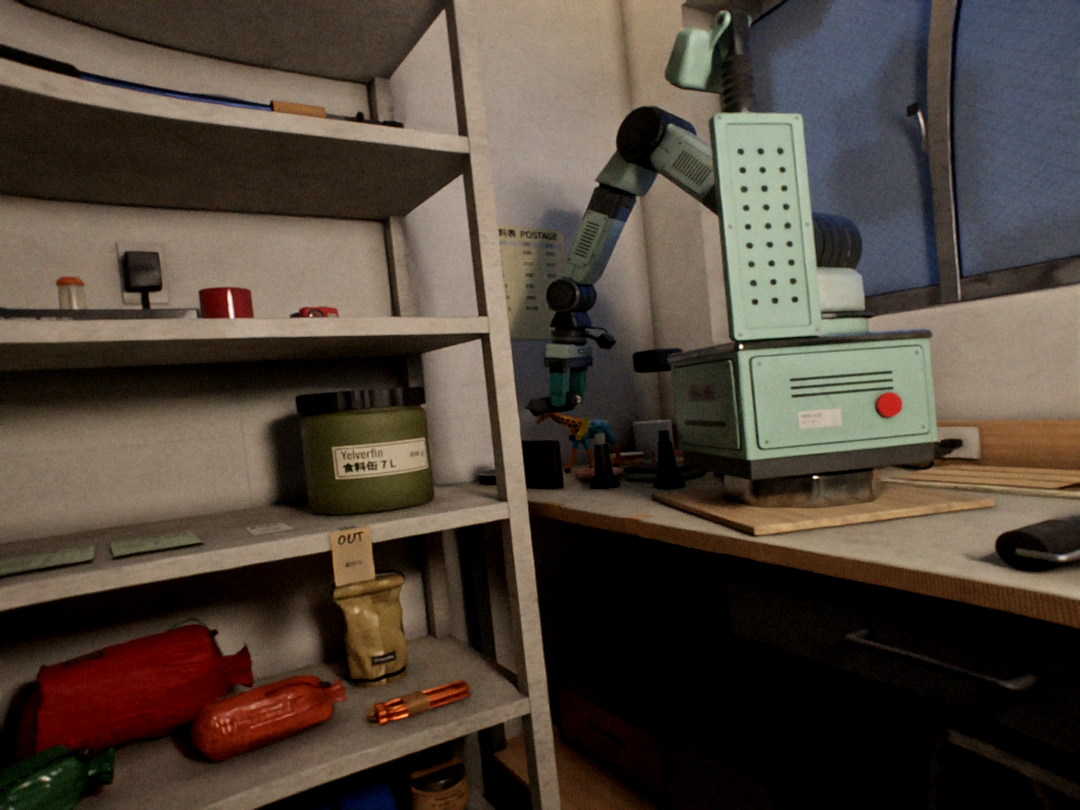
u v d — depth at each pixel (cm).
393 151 103.8
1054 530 57.2
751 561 77.0
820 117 147.2
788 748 129.5
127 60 120.6
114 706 100.8
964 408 115.6
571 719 145.3
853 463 83.7
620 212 118.4
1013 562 57.2
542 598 159.9
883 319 125.9
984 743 85.3
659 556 177.7
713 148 79.8
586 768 136.2
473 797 138.3
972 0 121.7
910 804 119.8
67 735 98.7
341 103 138.9
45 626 112.7
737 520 80.4
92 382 116.4
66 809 87.8
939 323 117.5
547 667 160.1
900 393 83.9
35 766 87.6
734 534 78.0
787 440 81.3
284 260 132.7
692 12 160.5
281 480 131.5
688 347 168.3
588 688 142.9
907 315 122.0
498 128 156.9
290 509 121.3
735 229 79.6
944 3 124.0
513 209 158.4
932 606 60.0
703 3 158.9
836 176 145.6
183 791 91.0
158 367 121.5
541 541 160.1
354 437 107.9
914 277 134.1
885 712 134.3
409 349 127.7
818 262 87.6
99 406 116.8
